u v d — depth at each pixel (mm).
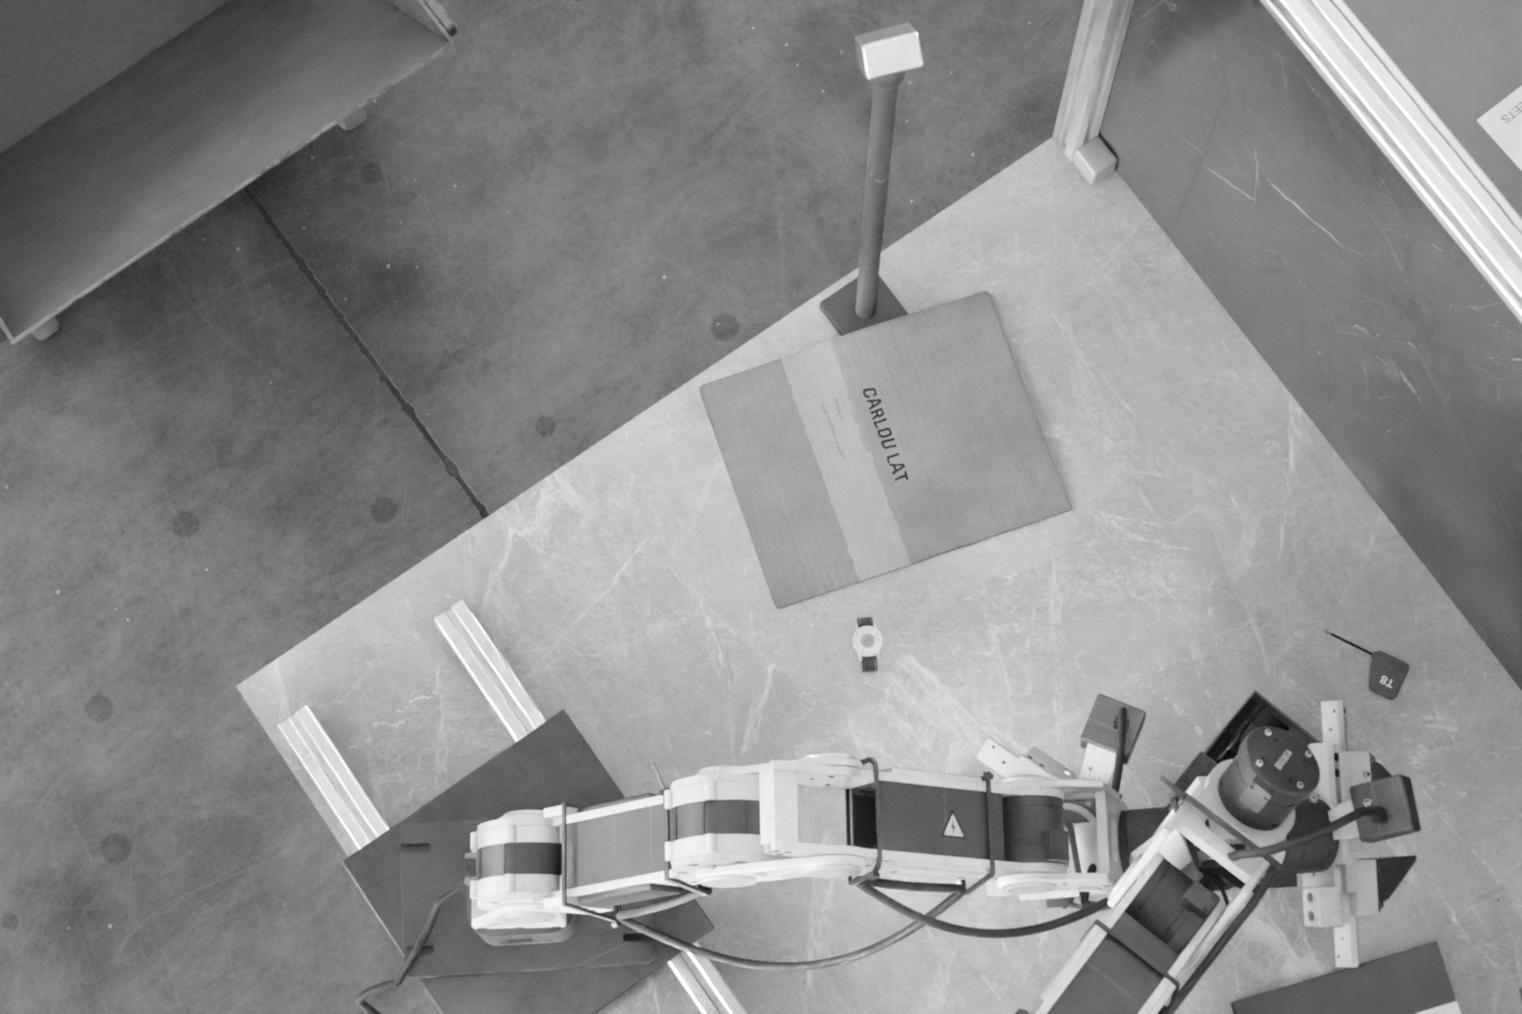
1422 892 2386
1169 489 2484
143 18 3019
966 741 2423
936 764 2418
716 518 2478
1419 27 2366
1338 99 2064
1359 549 2469
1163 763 2417
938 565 2466
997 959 2372
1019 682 2437
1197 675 2438
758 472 2485
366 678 2439
